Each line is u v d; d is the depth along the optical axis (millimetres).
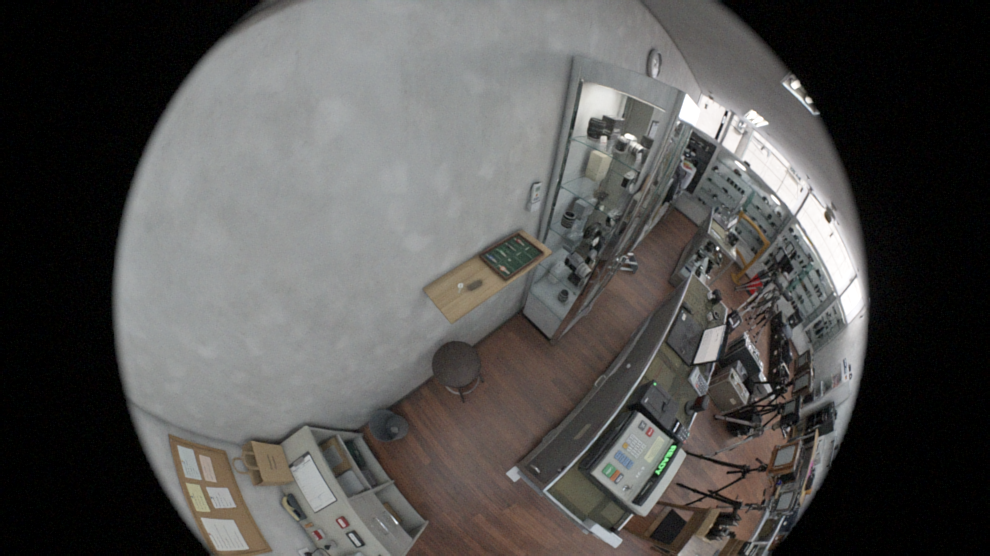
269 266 415
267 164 268
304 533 488
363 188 496
